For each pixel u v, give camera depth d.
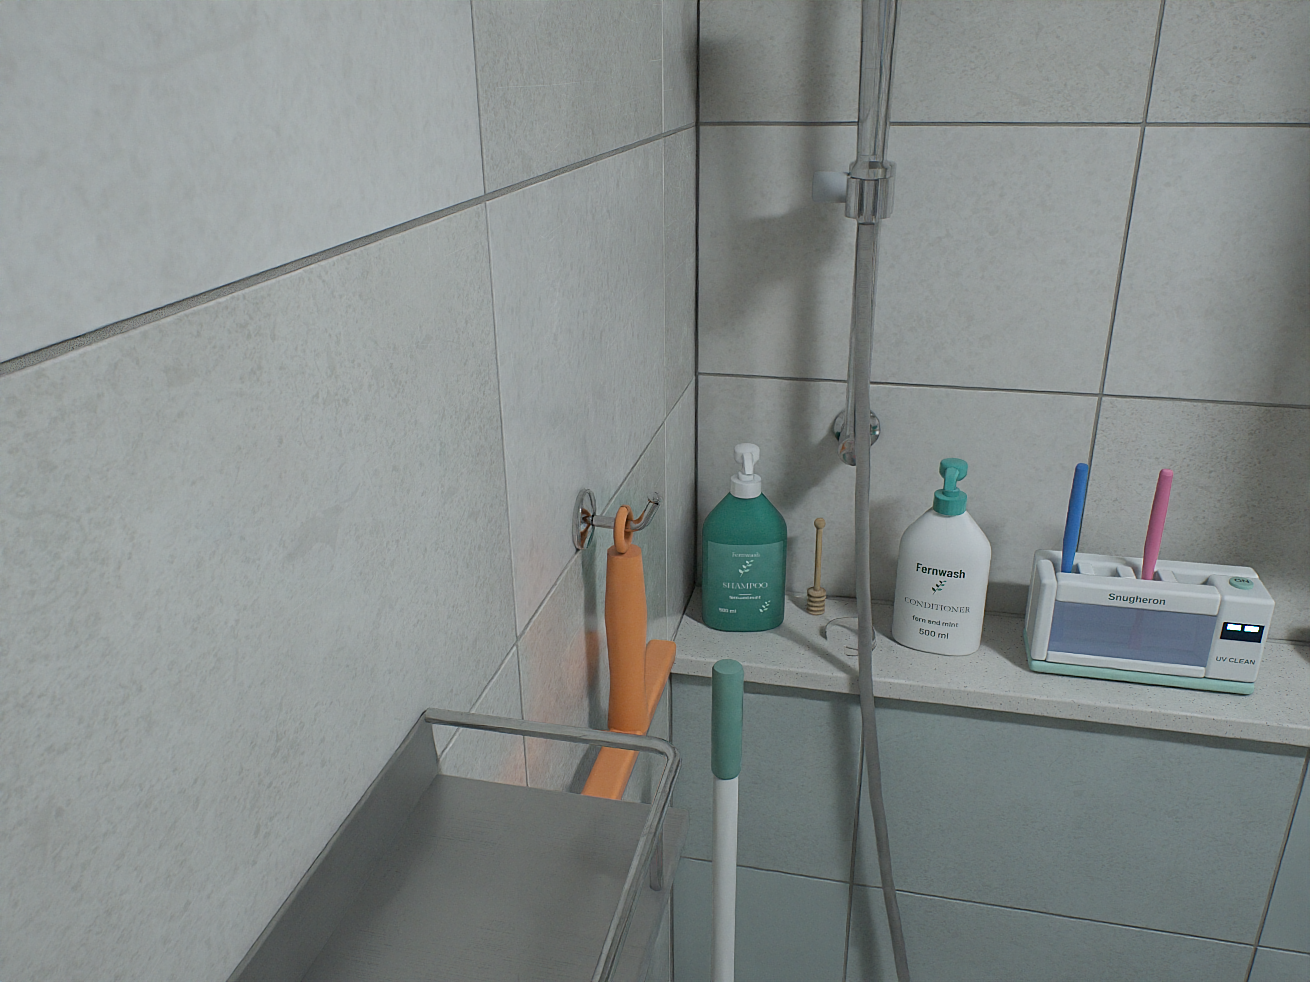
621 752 0.732
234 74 0.313
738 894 1.173
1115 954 1.089
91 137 0.260
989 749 1.030
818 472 1.111
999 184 0.964
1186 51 0.892
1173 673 0.981
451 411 0.487
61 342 0.257
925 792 1.066
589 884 0.428
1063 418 1.031
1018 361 1.020
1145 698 0.977
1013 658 1.043
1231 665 0.965
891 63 0.829
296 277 0.353
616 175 0.738
